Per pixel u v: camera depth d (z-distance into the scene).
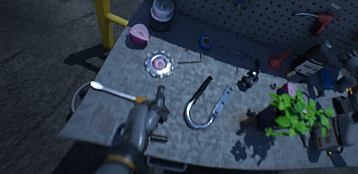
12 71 0.819
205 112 0.502
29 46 0.920
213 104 0.532
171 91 0.502
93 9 1.358
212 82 0.588
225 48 0.719
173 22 0.691
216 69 0.632
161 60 0.556
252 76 0.621
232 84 0.616
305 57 0.733
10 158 0.662
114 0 1.536
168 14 0.583
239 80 0.640
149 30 0.614
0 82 0.780
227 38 0.762
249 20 0.726
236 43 0.765
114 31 1.335
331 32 0.745
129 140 0.244
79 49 1.079
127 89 0.441
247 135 0.498
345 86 0.810
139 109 0.295
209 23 0.755
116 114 0.379
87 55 1.086
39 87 0.820
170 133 0.412
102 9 0.905
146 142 0.252
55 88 0.850
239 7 0.659
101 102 0.379
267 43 0.818
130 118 0.285
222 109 0.532
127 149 0.220
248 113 0.557
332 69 0.932
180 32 0.674
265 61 0.764
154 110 0.305
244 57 0.729
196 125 0.446
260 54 0.781
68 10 1.219
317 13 0.677
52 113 0.777
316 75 0.840
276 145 0.504
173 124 0.434
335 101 0.742
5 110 0.730
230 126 0.500
